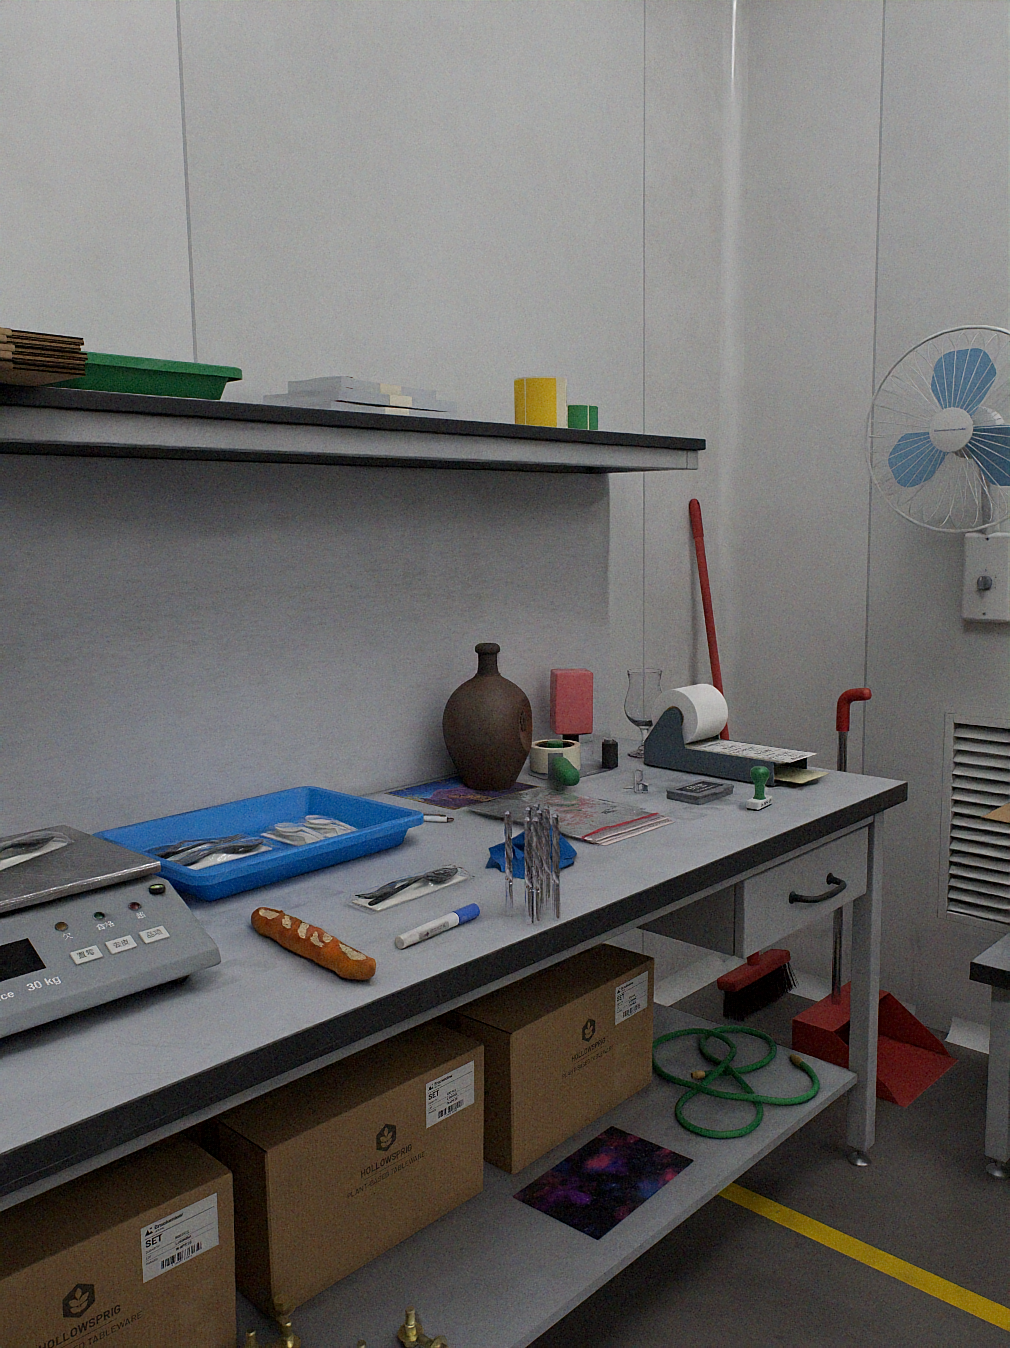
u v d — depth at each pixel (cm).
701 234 278.2
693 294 277.8
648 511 271.4
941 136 249.1
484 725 198.6
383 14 202.0
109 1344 130.6
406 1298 152.6
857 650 275.6
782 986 290.3
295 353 194.0
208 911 142.3
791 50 271.1
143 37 169.7
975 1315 174.5
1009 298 242.9
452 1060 168.8
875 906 207.9
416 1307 150.9
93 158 165.6
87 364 138.5
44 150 160.3
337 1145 153.5
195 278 179.1
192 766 175.8
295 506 186.1
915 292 256.7
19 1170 89.0
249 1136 148.3
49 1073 100.6
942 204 250.5
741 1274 184.6
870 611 272.2
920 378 257.9
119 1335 131.4
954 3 244.3
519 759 203.2
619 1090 202.0
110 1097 96.3
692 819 182.8
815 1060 217.9
